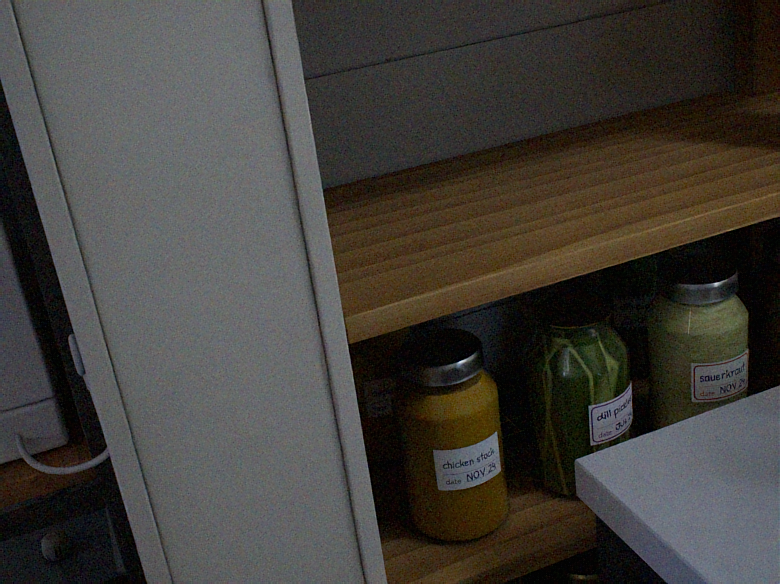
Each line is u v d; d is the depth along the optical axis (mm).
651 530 666
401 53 954
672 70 1075
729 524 660
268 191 531
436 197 900
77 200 496
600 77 1045
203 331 545
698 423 774
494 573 823
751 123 976
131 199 506
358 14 926
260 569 613
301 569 625
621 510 699
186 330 541
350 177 979
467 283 716
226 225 529
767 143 913
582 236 766
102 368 527
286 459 593
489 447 818
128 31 478
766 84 1063
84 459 853
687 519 670
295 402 582
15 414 838
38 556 1399
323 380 584
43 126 475
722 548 640
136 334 531
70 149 486
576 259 744
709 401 892
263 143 521
